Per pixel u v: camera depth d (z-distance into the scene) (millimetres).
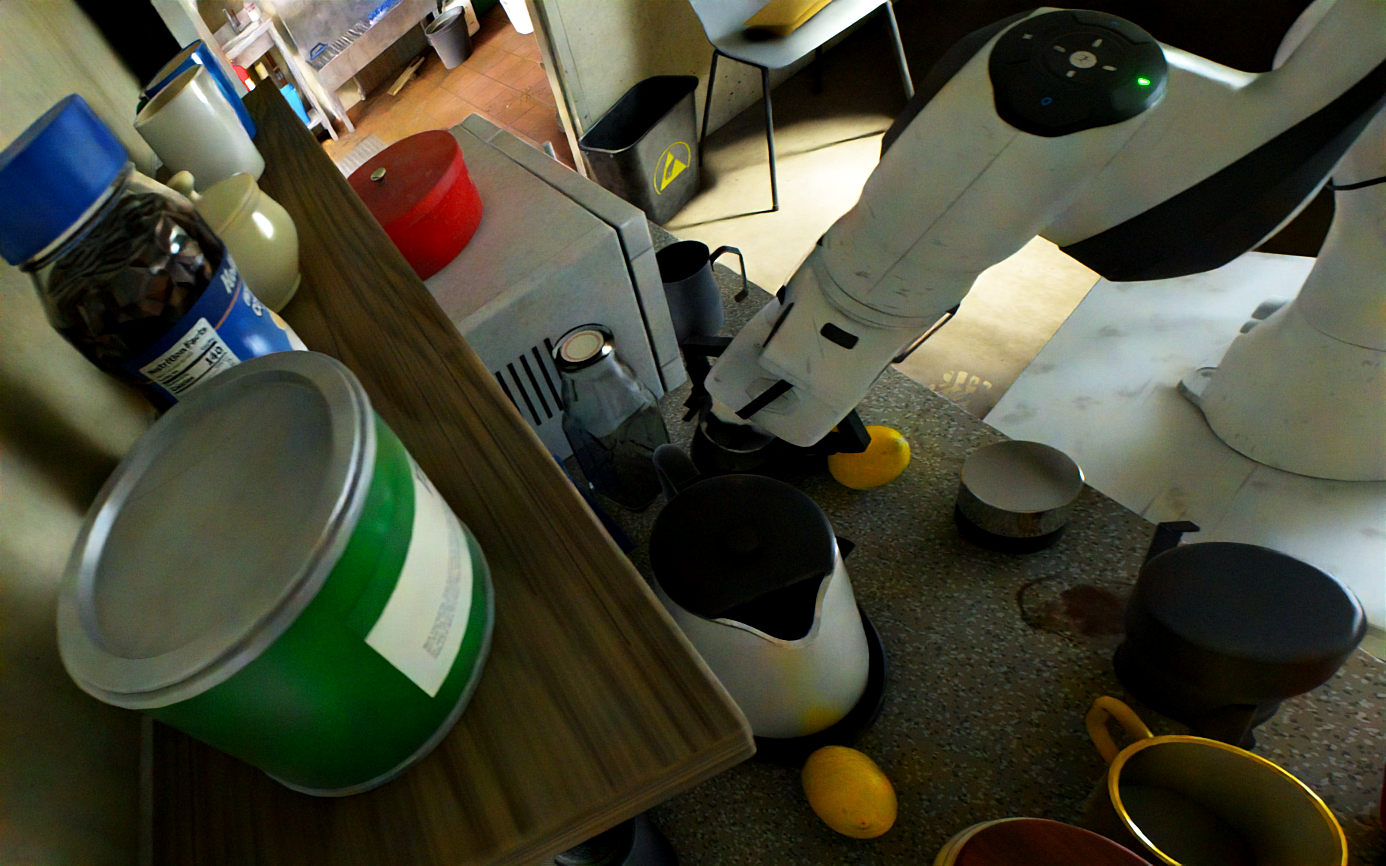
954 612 544
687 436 773
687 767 161
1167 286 709
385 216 734
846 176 2013
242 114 668
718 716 159
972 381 1480
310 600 144
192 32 1066
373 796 195
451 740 192
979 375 1479
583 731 174
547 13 2081
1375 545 526
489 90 3785
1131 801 432
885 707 532
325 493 151
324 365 184
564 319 695
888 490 623
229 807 221
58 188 223
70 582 191
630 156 2101
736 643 449
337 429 163
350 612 153
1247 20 1617
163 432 217
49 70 694
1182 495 606
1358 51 296
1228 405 603
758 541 428
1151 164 333
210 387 214
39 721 225
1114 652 480
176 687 144
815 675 464
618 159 2123
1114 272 370
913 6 2286
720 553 454
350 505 147
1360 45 295
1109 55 294
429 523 181
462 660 192
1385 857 374
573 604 196
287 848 200
